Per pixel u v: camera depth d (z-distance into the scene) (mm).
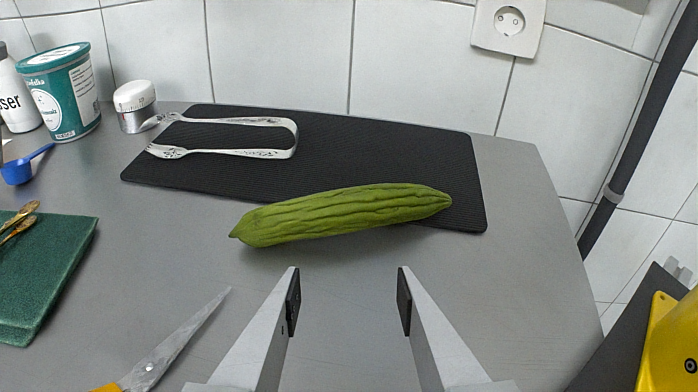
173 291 252
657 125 401
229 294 256
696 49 323
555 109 430
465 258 298
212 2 405
